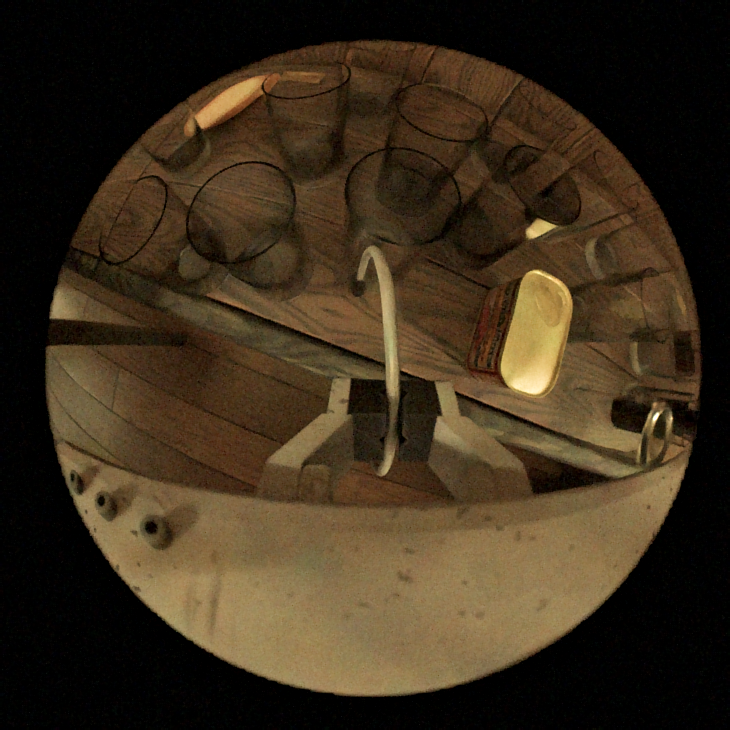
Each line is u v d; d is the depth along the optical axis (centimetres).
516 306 23.8
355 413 8.1
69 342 27.4
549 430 34.4
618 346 34.4
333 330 30.8
